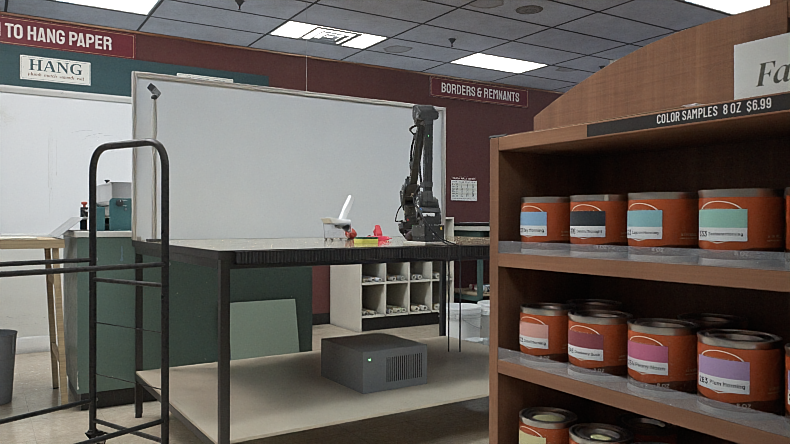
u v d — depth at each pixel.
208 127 3.428
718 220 0.631
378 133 3.984
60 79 4.881
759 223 0.615
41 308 4.831
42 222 4.830
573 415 0.873
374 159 3.970
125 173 5.126
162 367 2.476
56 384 3.769
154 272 3.492
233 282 3.716
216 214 3.454
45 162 4.838
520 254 0.850
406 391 2.836
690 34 0.865
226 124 3.479
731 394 0.623
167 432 2.482
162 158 2.473
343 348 2.927
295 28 7.007
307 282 3.952
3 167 4.700
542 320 0.837
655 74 0.910
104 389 3.369
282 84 5.902
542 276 0.929
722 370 0.628
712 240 0.637
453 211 6.903
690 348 0.694
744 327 0.742
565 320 0.836
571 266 0.776
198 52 5.512
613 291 0.942
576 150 0.880
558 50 7.875
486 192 7.132
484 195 7.118
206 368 3.267
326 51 7.942
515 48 7.787
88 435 2.771
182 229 3.360
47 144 4.844
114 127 5.082
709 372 0.639
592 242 0.771
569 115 1.043
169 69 5.293
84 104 4.971
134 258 3.440
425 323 6.091
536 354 0.841
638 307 0.906
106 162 5.054
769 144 0.755
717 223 0.632
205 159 3.421
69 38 4.994
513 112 7.325
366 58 8.283
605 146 0.832
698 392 0.659
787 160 0.738
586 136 0.757
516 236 0.903
